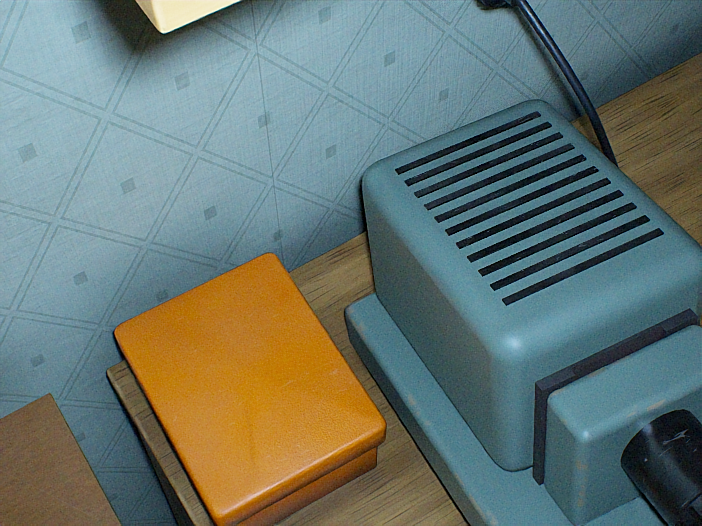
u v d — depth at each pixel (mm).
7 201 567
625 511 559
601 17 763
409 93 700
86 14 505
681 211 759
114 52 532
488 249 539
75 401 748
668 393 507
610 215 546
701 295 539
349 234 789
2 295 621
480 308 517
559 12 728
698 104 812
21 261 608
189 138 611
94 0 502
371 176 592
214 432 605
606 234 537
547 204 556
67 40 510
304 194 718
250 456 597
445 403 618
